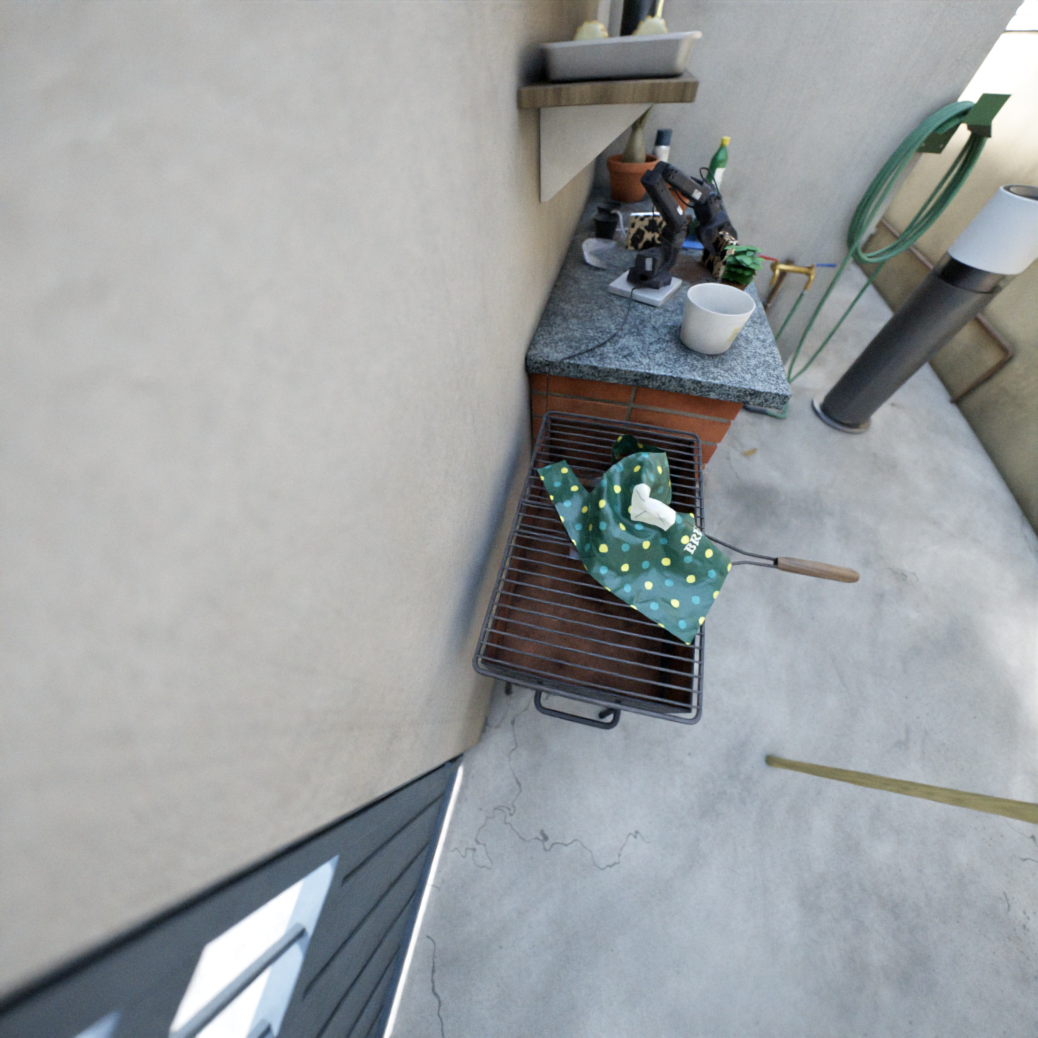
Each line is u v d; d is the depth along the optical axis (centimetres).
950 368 167.5
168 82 8.8
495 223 38.2
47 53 6.5
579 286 81.1
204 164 10.4
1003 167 145.6
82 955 12.3
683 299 75.2
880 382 135.8
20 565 8.2
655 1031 67.7
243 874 22.0
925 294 110.2
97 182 8.0
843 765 91.5
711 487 147.8
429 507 37.4
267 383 15.3
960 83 79.9
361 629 28.0
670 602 48.8
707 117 103.4
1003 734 89.2
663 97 32.7
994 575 114.6
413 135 20.6
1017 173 139.2
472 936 80.3
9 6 5.8
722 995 69.7
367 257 19.7
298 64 12.4
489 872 87.7
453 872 88.2
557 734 105.5
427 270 26.6
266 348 14.8
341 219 17.0
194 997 75.1
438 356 32.1
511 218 43.1
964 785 84.5
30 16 6.1
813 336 201.0
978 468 140.3
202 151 10.2
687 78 32.5
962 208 166.2
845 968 69.2
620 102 34.0
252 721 17.7
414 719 44.1
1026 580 112.1
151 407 10.8
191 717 14.0
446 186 26.2
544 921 80.9
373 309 21.5
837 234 118.8
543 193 53.8
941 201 97.3
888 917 72.9
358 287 19.7
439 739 58.3
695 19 85.9
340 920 41.2
